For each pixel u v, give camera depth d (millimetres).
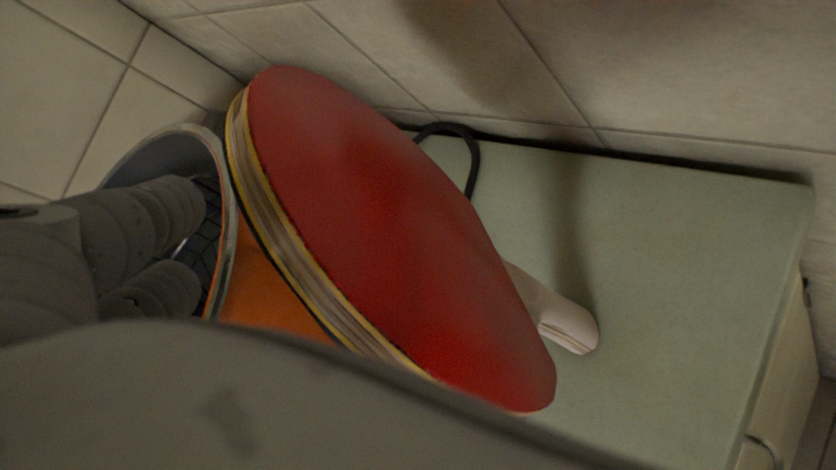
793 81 236
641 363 317
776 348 424
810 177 309
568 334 309
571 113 359
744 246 305
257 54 505
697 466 282
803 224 292
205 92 591
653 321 321
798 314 480
